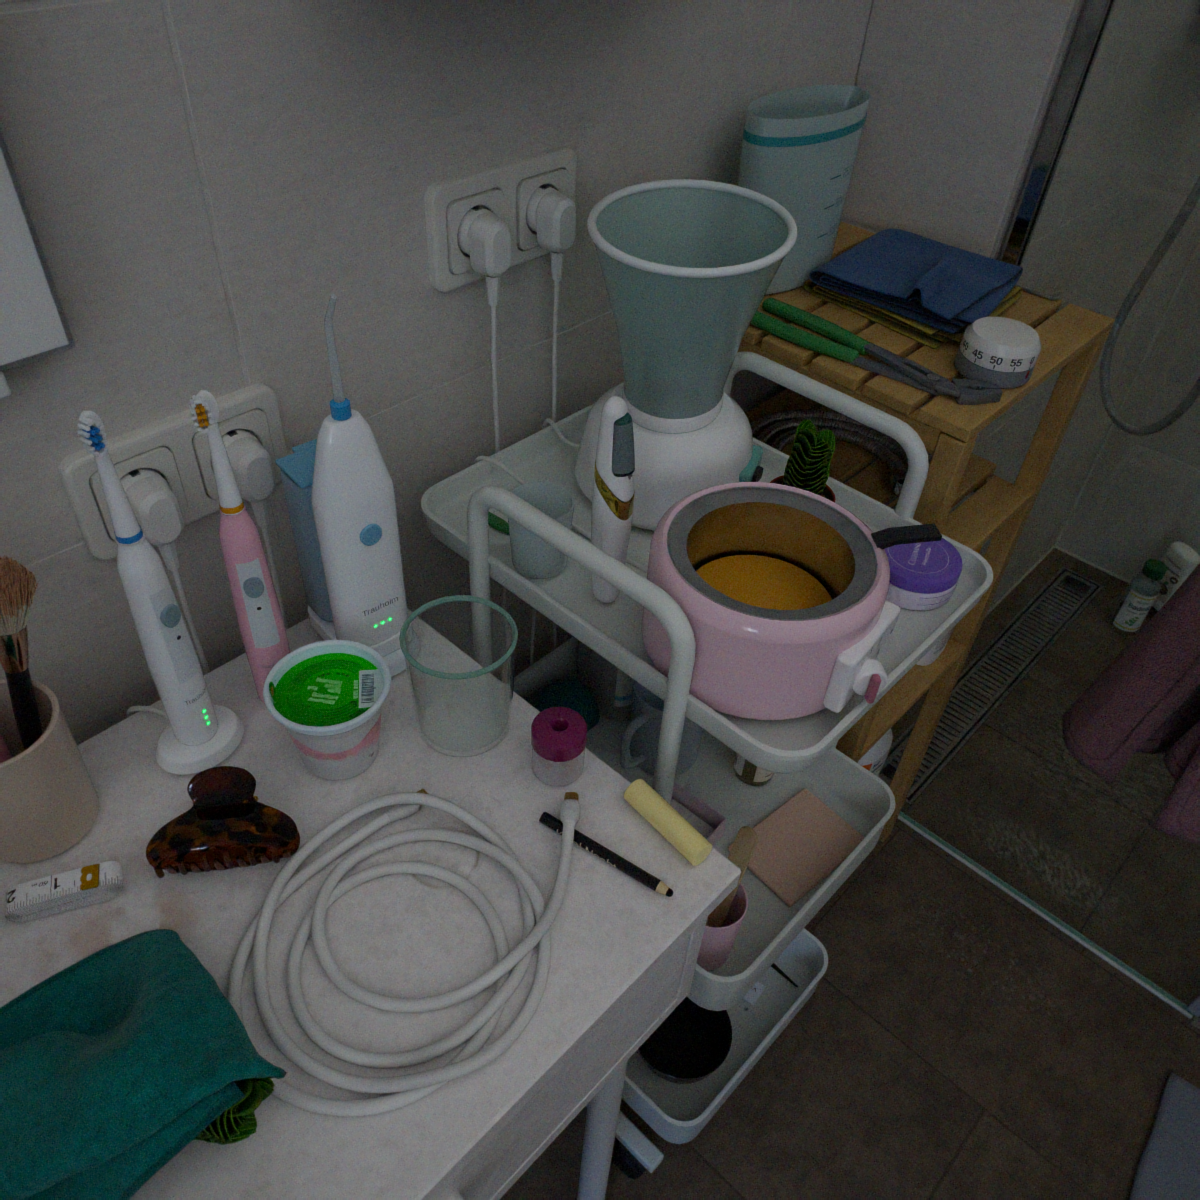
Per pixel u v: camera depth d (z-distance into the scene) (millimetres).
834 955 1409
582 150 809
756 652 621
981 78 966
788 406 1207
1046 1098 1278
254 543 615
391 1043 537
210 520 720
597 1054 639
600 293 916
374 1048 534
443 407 839
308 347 707
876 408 801
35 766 559
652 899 609
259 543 621
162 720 694
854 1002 1360
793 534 723
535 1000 551
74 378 595
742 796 1049
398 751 684
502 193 753
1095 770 1070
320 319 703
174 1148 451
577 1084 640
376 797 634
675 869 626
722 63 882
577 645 1134
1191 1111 1266
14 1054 473
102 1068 461
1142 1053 1328
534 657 1160
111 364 607
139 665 738
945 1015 1352
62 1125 452
